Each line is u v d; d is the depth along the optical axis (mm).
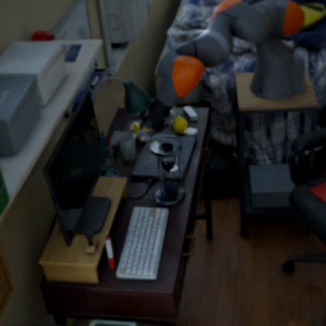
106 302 2030
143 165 2520
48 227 2332
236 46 3481
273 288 2989
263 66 2875
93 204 2199
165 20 4680
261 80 2917
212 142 4126
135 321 2092
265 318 2841
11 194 1399
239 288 3010
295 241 3250
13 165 1497
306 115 3401
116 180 2331
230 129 3667
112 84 3199
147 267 2029
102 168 2261
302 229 3323
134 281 2009
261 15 2401
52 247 2046
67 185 1914
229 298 2962
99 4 2890
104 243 2049
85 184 2075
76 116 2015
